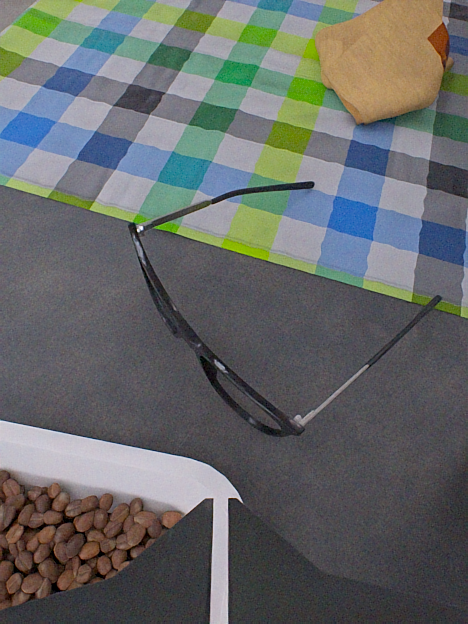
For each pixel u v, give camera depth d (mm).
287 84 359
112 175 296
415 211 298
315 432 220
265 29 396
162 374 230
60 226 274
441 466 216
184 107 336
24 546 177
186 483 176
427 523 202
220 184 299
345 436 220
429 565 194
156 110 332
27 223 273
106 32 379
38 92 333
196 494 178
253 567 77
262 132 327
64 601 66
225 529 169
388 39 317
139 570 76
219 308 252
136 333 241
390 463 215
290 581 72
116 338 239
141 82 348
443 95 365
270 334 246
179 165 305
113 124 322
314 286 263
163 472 174
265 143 320
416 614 64
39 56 356
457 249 284
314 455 214
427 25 301
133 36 378
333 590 70
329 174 310
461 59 393
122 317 245
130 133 318
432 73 311
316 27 404
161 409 221
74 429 213
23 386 222
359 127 337
